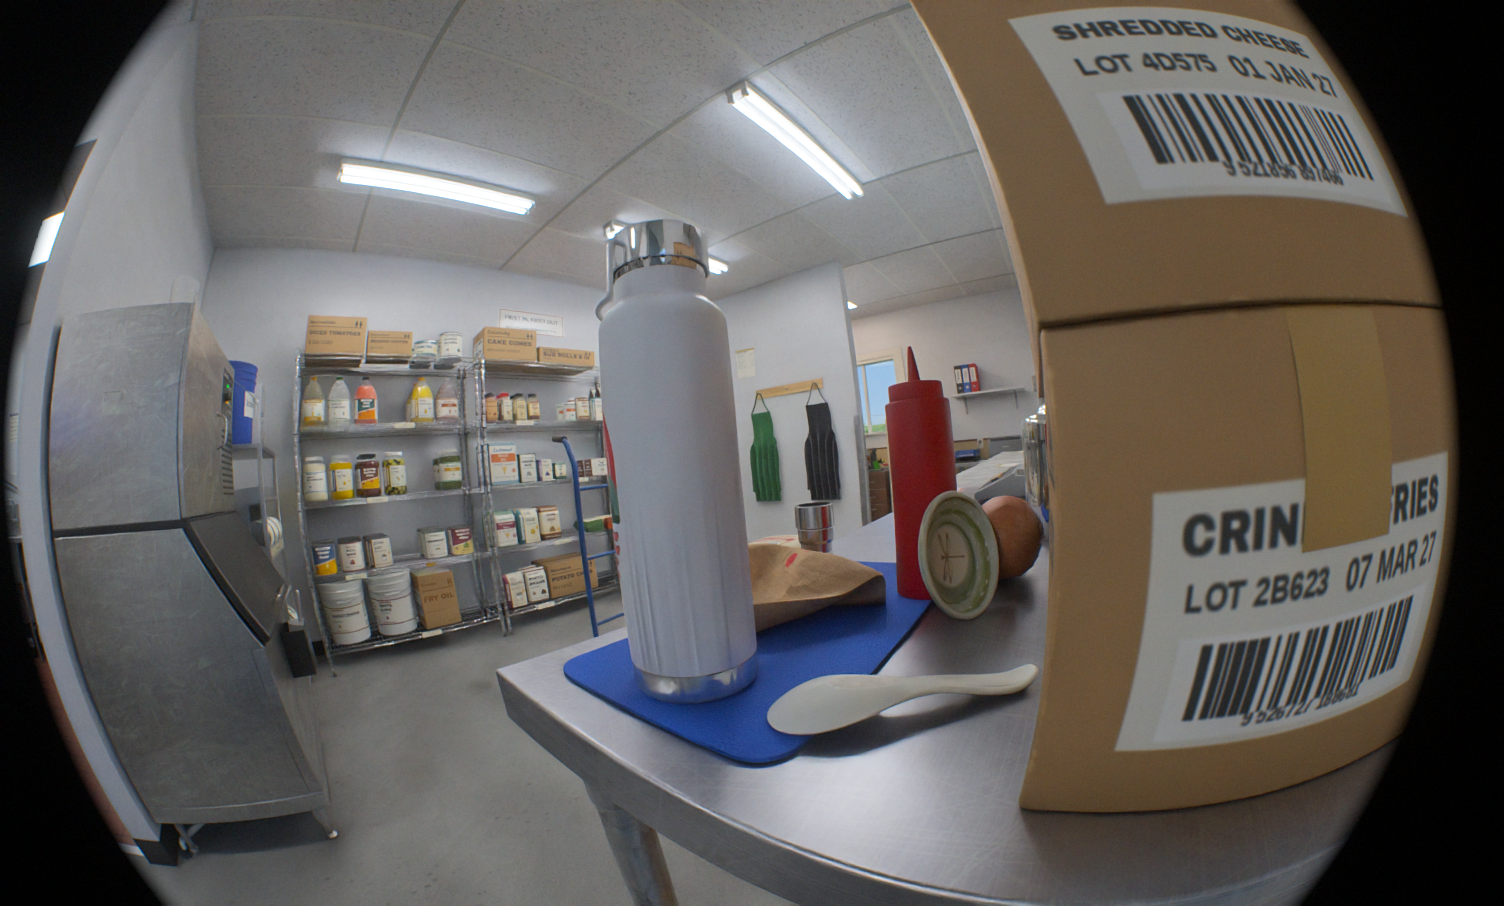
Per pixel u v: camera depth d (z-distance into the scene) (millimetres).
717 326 229
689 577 212
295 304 1871
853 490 3740
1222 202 54
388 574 2131
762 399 4219
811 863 105
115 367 282
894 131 1899
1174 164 62
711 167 2242
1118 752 81
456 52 1019
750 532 4461
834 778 146
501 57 1135
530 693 230
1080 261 88
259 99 640
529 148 1793
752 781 150
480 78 1214
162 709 283
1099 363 91
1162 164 64
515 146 1746
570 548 3507
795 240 3293
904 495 339
